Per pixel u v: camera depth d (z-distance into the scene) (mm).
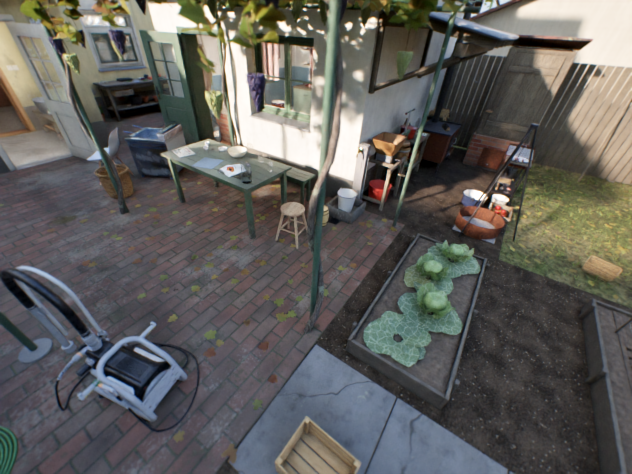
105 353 1848
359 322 2374
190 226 3660
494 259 3395
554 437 1913
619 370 2159
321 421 1928
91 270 2960
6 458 1685
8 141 5707
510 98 4868
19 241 3277
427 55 4614
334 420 1937
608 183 5263
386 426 1921
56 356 2209
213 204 4118
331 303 2749
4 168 4601
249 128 4707
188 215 3861
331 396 2061
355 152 3792
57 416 1883
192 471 1686
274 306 2690
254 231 3452
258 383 2112
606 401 1975
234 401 2005
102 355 1834
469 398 2092
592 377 2169
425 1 1549
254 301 2727
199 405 1974
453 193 4734
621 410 1926
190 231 3574
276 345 2367
